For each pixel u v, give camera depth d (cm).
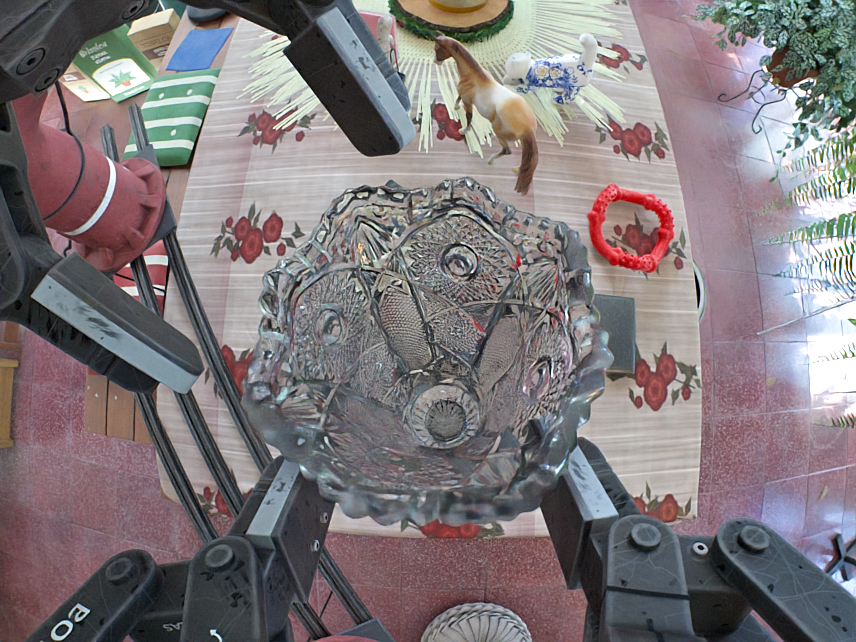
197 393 49.4
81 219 40.2
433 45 57.9
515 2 57.2
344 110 8.7
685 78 145.0
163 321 7.9
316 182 54.1
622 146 54.9
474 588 113.7
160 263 81.6
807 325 126.2
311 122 55.8
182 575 5.2
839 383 122.0
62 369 125.7
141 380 6.6
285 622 5.7
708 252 131.1
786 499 115.1
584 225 52.8
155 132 86.9
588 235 52.5
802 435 119.0
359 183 53.9
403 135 8.6
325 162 54.6
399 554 115.9
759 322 126.7
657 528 5.2
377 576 114.6
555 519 7.5
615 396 49.0
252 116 56.3
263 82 57.4
